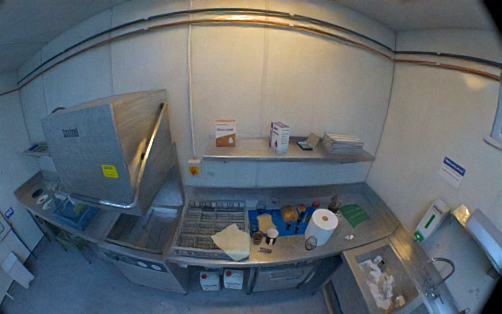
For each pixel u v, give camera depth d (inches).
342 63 38.74
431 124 26.04
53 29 20.92
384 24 30.51
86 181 23.97
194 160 49.94
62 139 19.75
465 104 13.36
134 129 25.49
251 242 42.70
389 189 43.84
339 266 38.45
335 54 37.68
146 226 47.38
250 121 46.64
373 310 19.29
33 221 40.43
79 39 29.98
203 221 48.43
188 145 49.33
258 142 46.64
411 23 21.17
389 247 34.79
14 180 31.07
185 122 46.12
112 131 19.95
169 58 37.78
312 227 39.94
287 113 45.77
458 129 16.70
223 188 55.68
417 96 30.00
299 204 53.18
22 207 34.28
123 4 28.09
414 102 31.65
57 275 34.83
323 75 40.69
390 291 25.02
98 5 23.37
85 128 19.34
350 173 56.13
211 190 55.96
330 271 59.04
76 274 41.37
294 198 58.87
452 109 17.92
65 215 40.21
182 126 46.61
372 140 50.04
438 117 23.19
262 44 37.23
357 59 37.76
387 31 31.80
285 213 49.43
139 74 38.89
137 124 26.39
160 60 37.78
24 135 38.71
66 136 19.57
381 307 21.94
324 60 38.71
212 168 53.09
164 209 55.96
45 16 12.85
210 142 45.66
